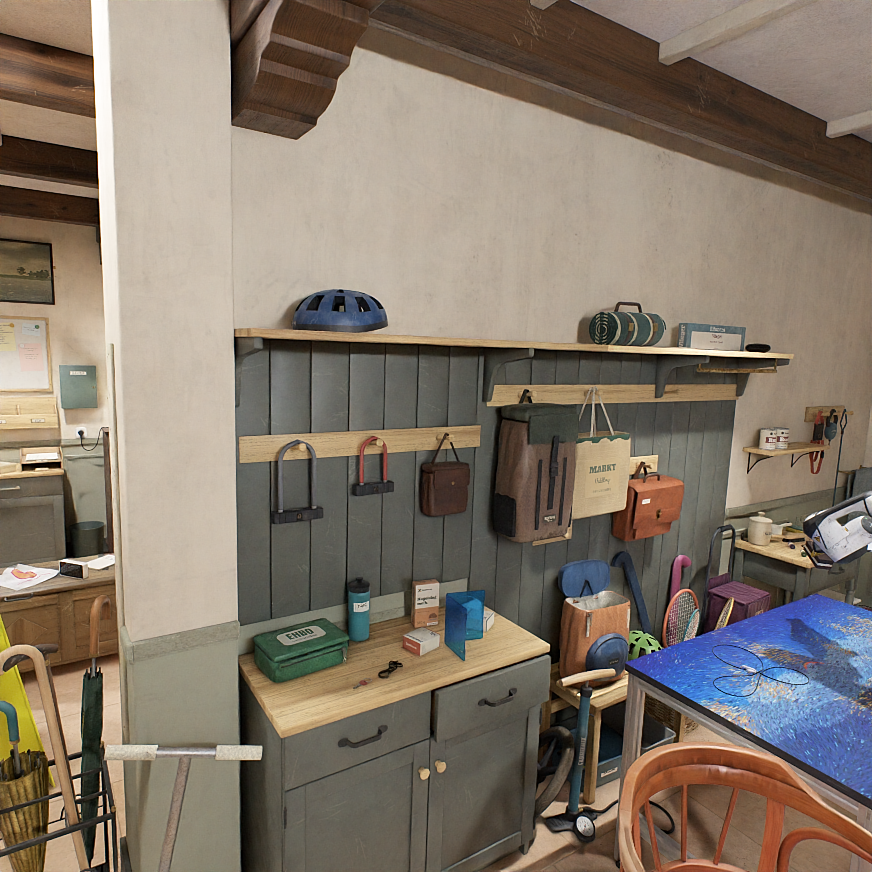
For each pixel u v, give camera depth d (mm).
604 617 2445
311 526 1969
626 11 1866
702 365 2982
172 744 1715
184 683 1711
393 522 2136
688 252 2838
